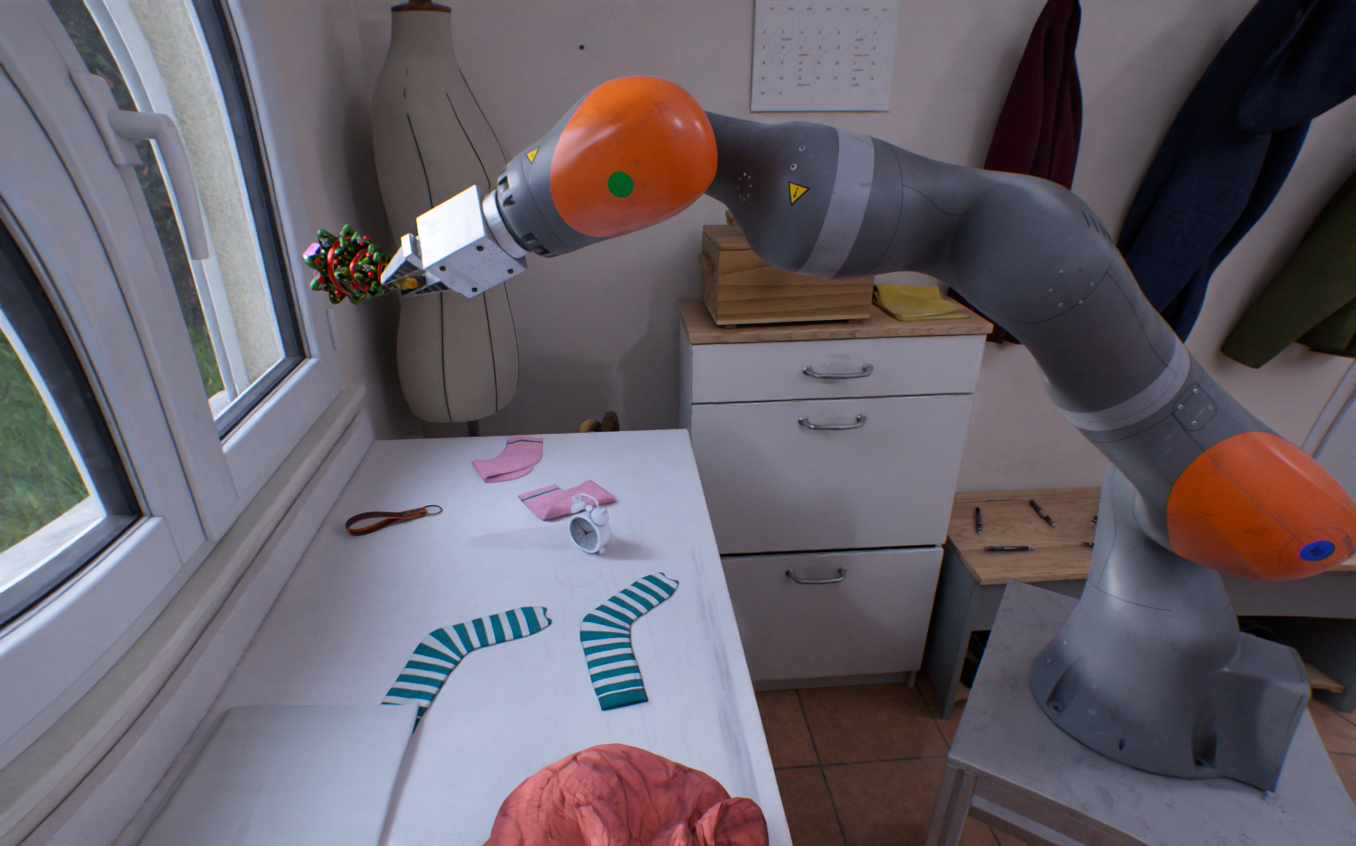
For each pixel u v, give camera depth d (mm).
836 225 651
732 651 864
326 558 1037
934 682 1916
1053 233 632
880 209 647
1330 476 779
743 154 702
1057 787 916
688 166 628
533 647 872
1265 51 1484
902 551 1755
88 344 647
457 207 713
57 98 620
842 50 1502
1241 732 922
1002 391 1887
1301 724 1026
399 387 1627
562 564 1021
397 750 721
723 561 1726
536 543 1067
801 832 1596
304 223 1099
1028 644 1151
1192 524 793
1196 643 889
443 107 1183
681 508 1152
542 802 550
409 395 1396
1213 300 1821
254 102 983
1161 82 1586
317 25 1218
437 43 1222
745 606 1791
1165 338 730
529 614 919
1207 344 1874
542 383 1780
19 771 592
